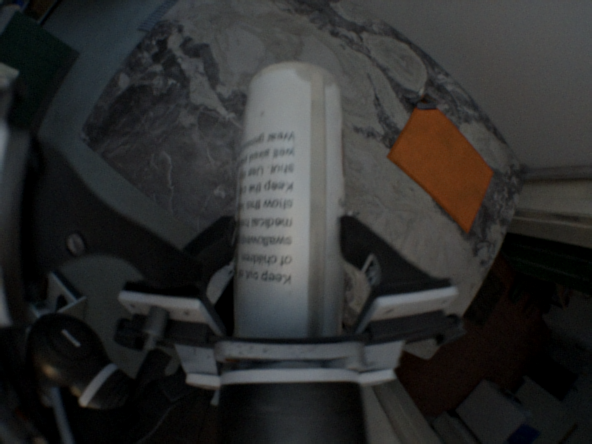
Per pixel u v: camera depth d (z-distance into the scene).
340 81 0.481
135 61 0.415
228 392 0.056
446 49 0.425
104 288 1.227
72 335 0.137
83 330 0.157
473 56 0.380
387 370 0.073
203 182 0.478
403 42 0.481
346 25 0.462
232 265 0.813
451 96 0.511
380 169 0.513
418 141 0.511
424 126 0.509
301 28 0.454
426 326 0.084
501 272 1.544
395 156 0.510
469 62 0.408
